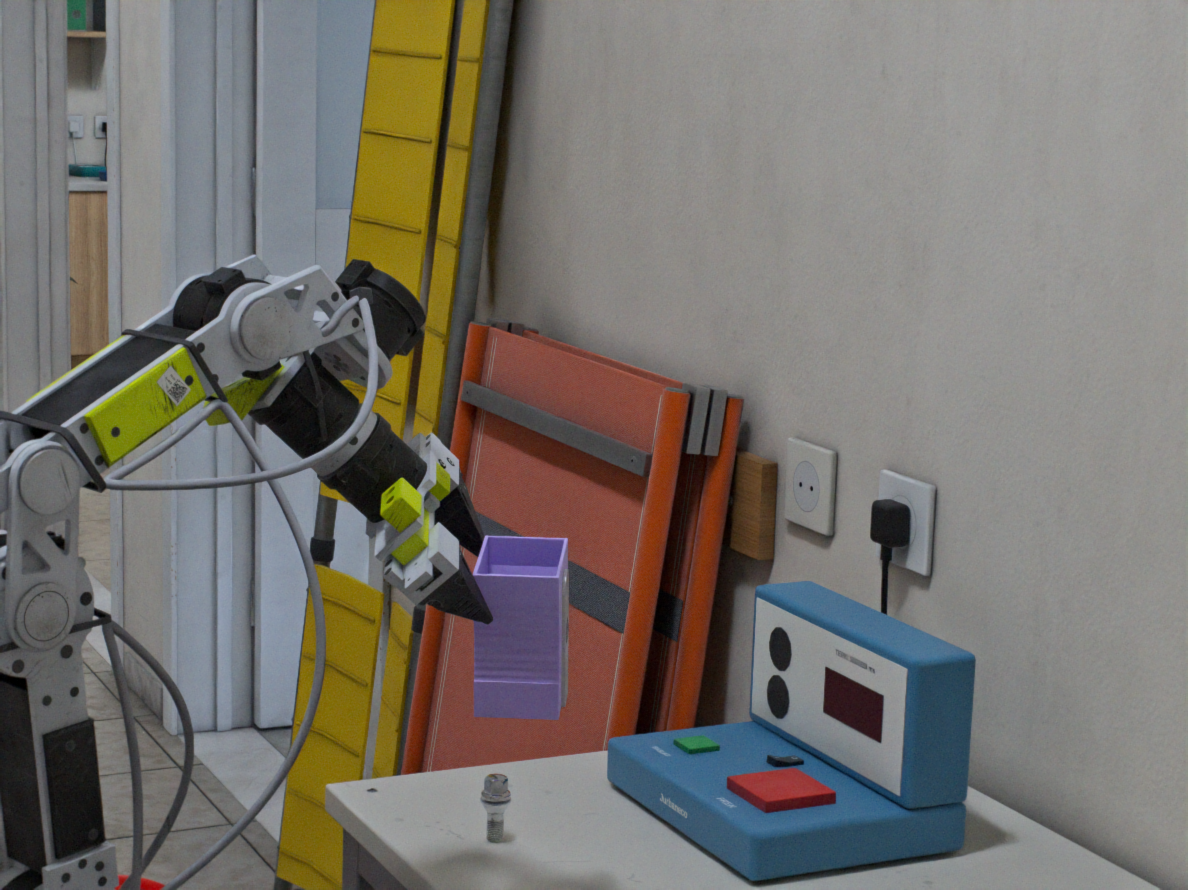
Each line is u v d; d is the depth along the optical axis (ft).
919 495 6.901
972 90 6.599
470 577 5.269
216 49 14.084
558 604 5.347
